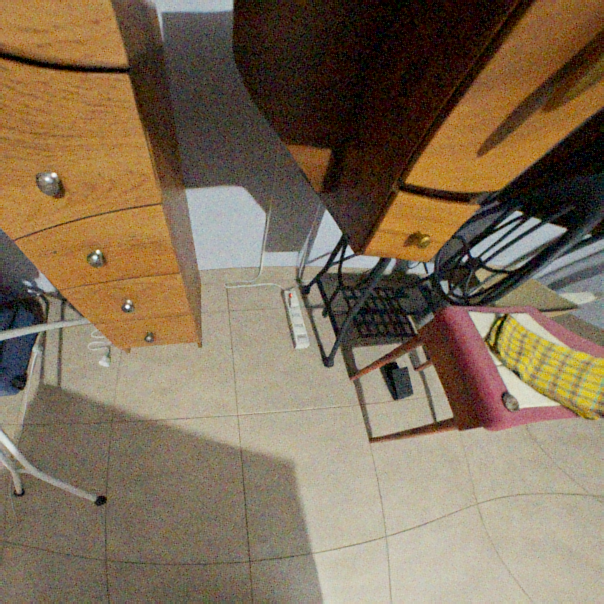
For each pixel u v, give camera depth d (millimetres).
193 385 755
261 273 910
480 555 496
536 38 123
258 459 657
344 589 499
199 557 552
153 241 361
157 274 438
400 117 167
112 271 414
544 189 361
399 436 530
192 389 750
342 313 761
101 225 314
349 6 173
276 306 885
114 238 343
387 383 735
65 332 860
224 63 303
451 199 218
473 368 303
